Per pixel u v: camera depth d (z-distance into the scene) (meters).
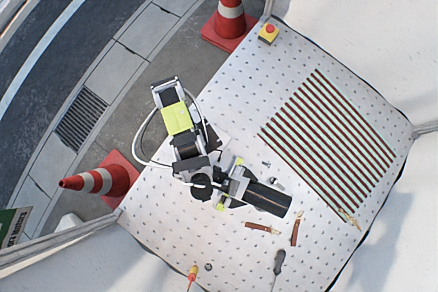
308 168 0.957
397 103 0.945
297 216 0.938
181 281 0.860
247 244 0.928
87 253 0.623
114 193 1.639
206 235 0.933
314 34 0.972
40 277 0.415
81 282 0.503
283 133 0.973
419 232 0.645
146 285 0.688
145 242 0.930
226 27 1.717
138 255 0.853
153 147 1.839
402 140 0.968
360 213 0.935
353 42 0.851
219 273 0.915
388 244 0.768
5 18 0.154
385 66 0.829
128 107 1.876
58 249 0.550
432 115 0.829
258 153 0.967
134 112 1.871
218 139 0.957
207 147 0.945
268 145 0.968
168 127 0.617
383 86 0.939
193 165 0.582
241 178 0.957
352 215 0.935
